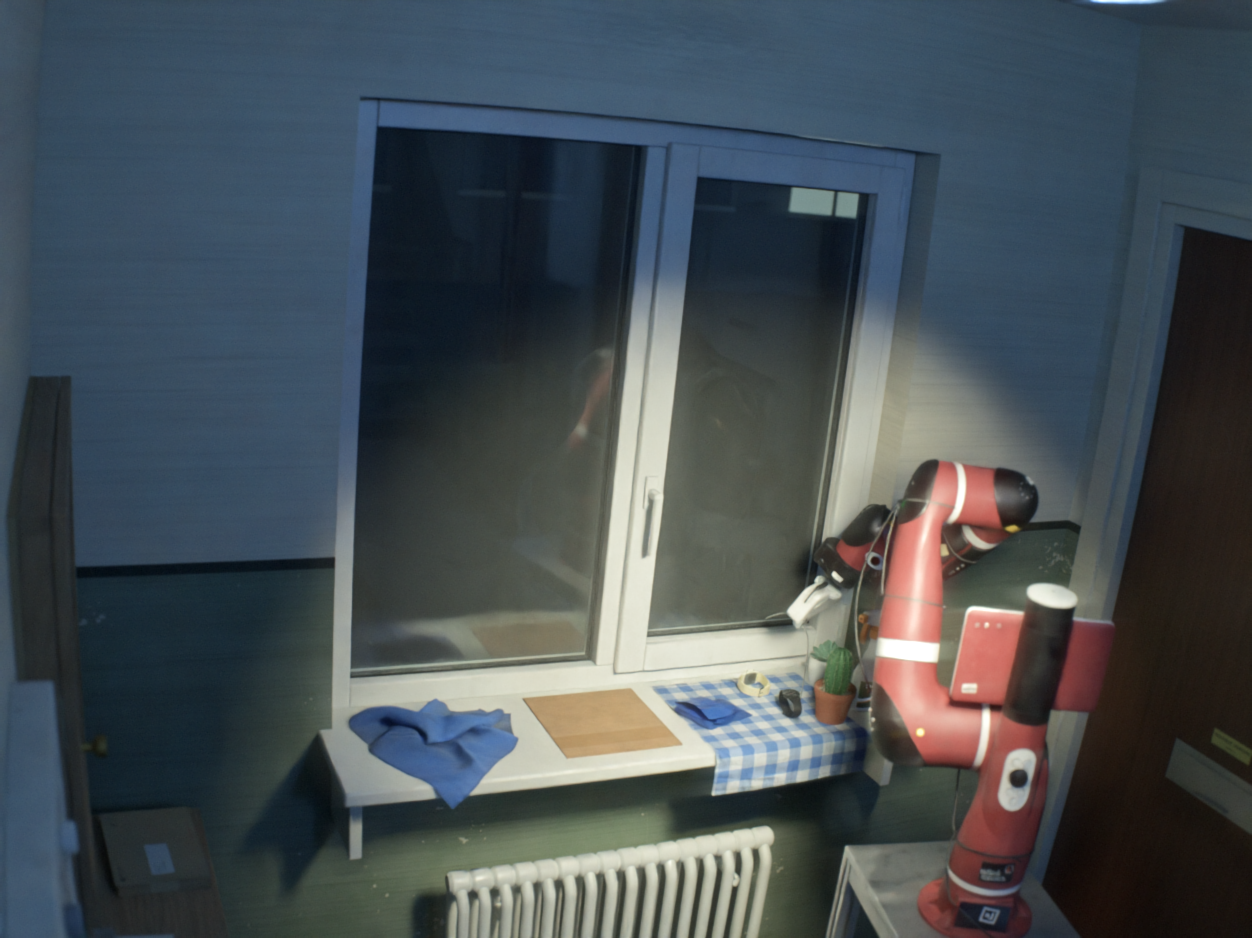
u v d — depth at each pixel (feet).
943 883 6.892
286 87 6.613
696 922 8.902
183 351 6.824
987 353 8.977
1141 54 8.743
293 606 7.516
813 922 10.028
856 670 8.786
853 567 8.361
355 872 8.222
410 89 6.881
